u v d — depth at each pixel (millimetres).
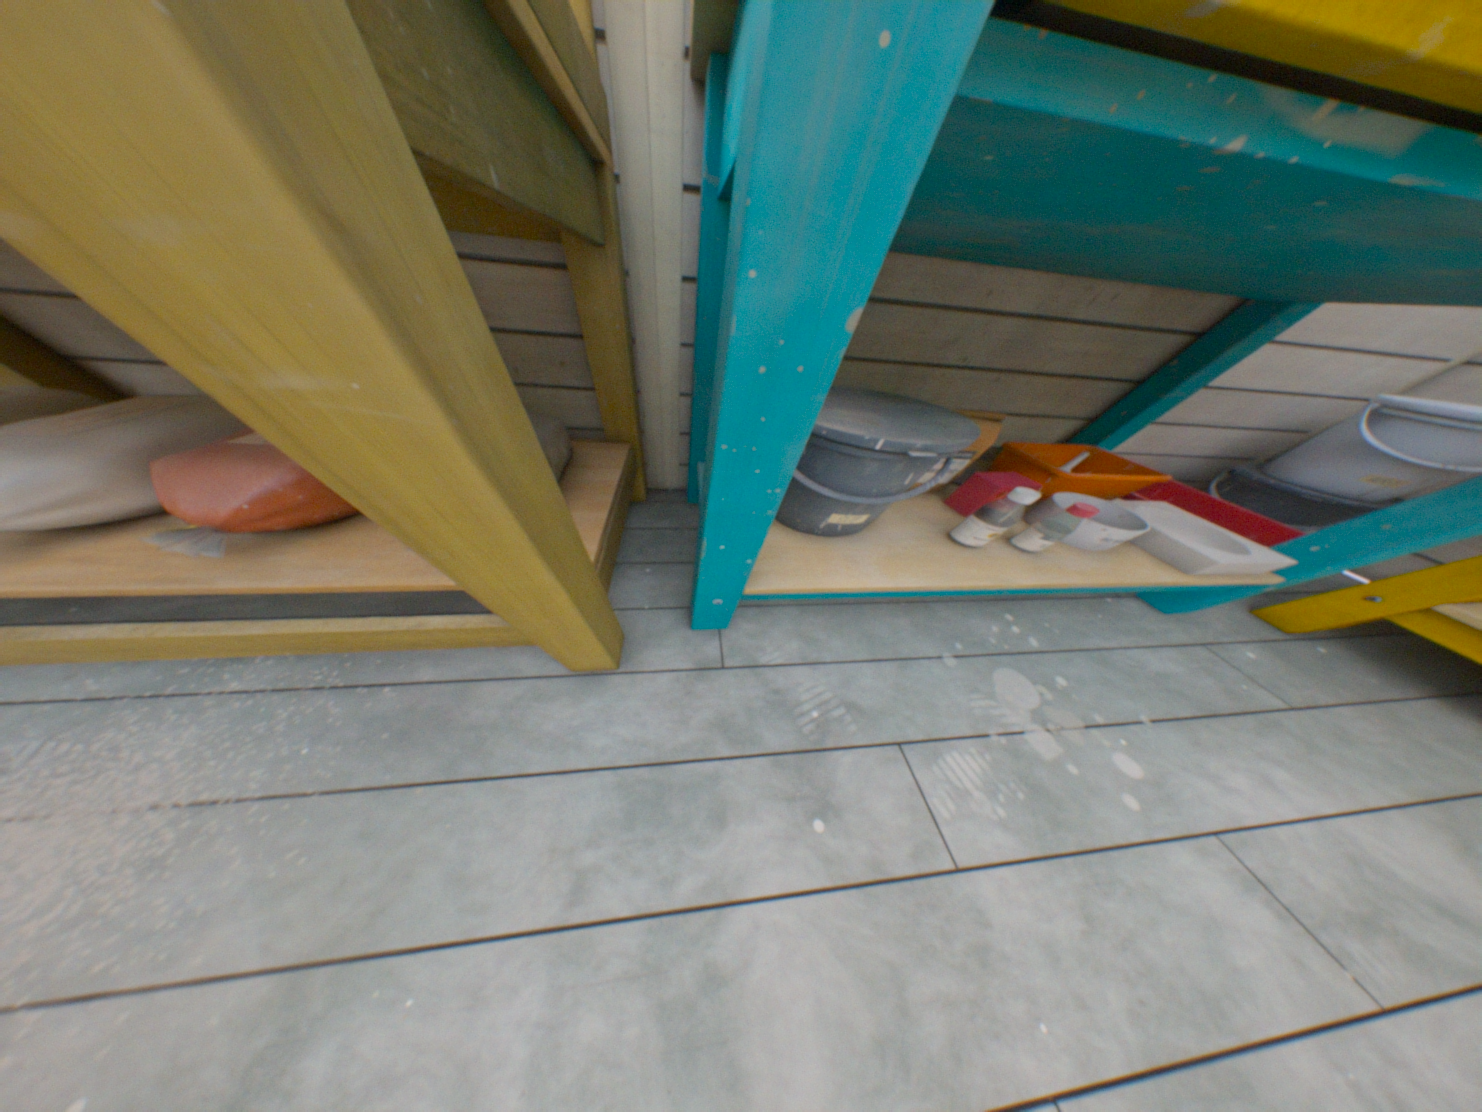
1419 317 673
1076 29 118
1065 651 615
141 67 59
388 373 108
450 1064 248
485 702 454
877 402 476
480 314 145
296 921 294
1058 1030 282
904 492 482
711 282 482
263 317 92
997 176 184
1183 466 1033
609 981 283
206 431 442
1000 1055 270
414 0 125
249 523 359
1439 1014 306
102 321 527
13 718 395
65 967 266
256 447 380
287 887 309
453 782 385
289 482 367
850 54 101
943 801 407
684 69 369
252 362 102
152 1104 228
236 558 371
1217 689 571
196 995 261
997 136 143
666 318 578
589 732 435
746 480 260
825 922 320
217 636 315
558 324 575
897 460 373
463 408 134
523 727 433
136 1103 227
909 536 578
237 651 354
